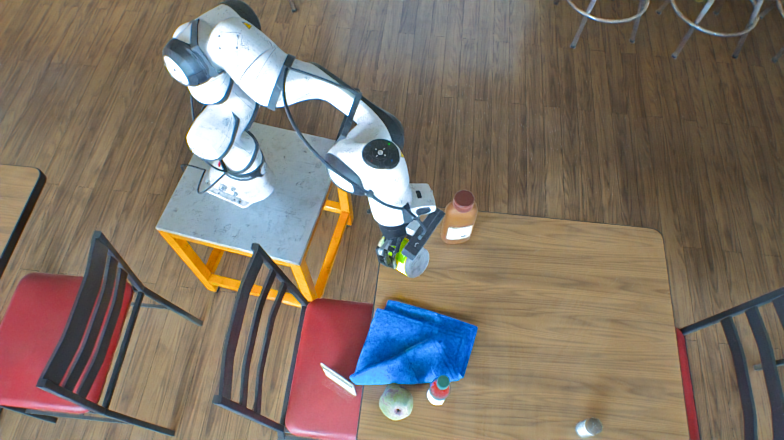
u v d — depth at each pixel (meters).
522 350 1.302
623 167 2.450
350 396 1.527
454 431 1.214
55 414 1.728
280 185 1.720
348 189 1.058
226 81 1.267
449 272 1.394
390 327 1.310
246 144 1.491
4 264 1.409
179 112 2.563
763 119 2.593
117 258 1.471
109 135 2.495
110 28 2.816
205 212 1.671
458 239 1.406
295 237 1.635
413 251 1.090
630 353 1.301
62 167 2.411
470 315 1.341
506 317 1.340
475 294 1.367
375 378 1.233
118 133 2.501
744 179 2.430
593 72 2.716
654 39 2.831
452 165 2.442
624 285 1.383
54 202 2.326
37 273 1.702
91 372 1.403
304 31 2.821
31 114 2.547
